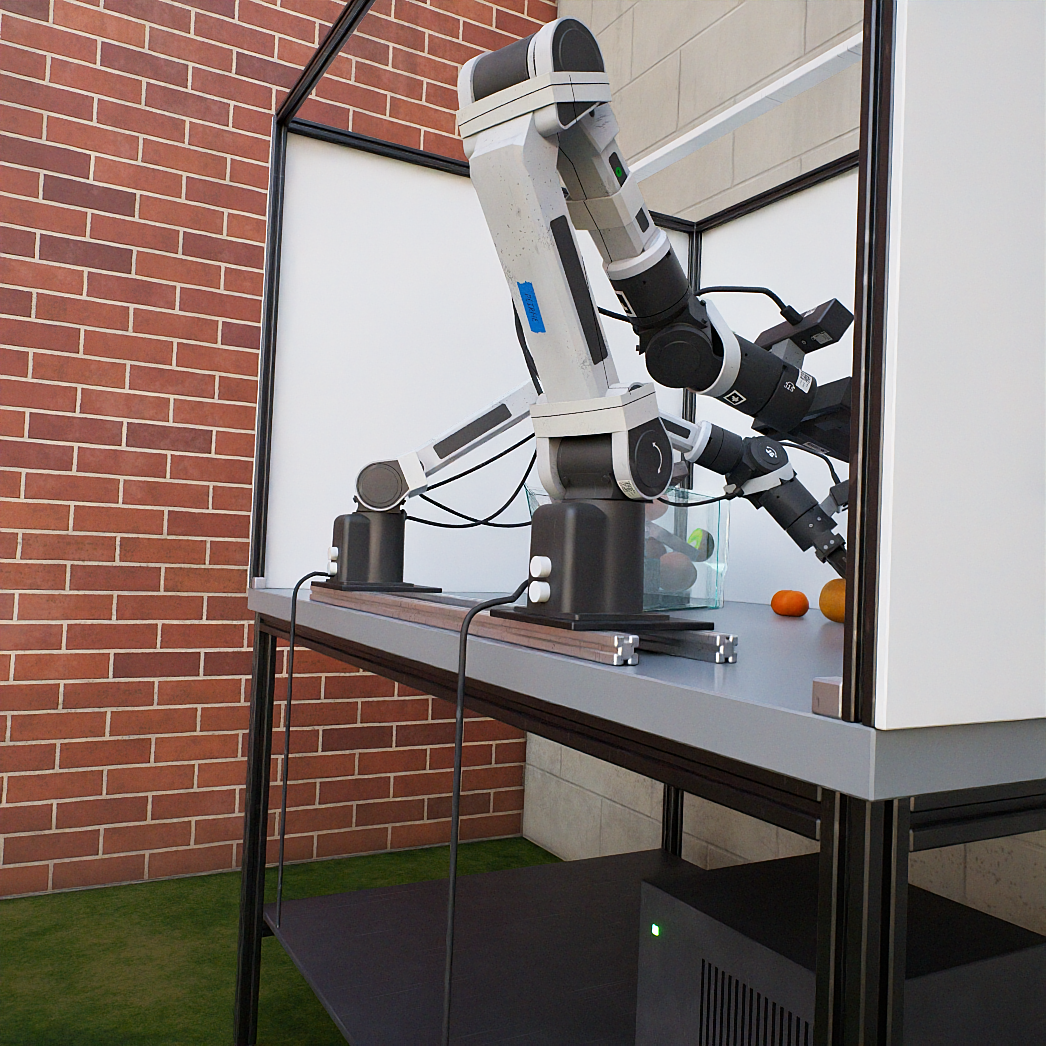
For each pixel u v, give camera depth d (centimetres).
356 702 248.7
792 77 136.5
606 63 254.3
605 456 71.8
